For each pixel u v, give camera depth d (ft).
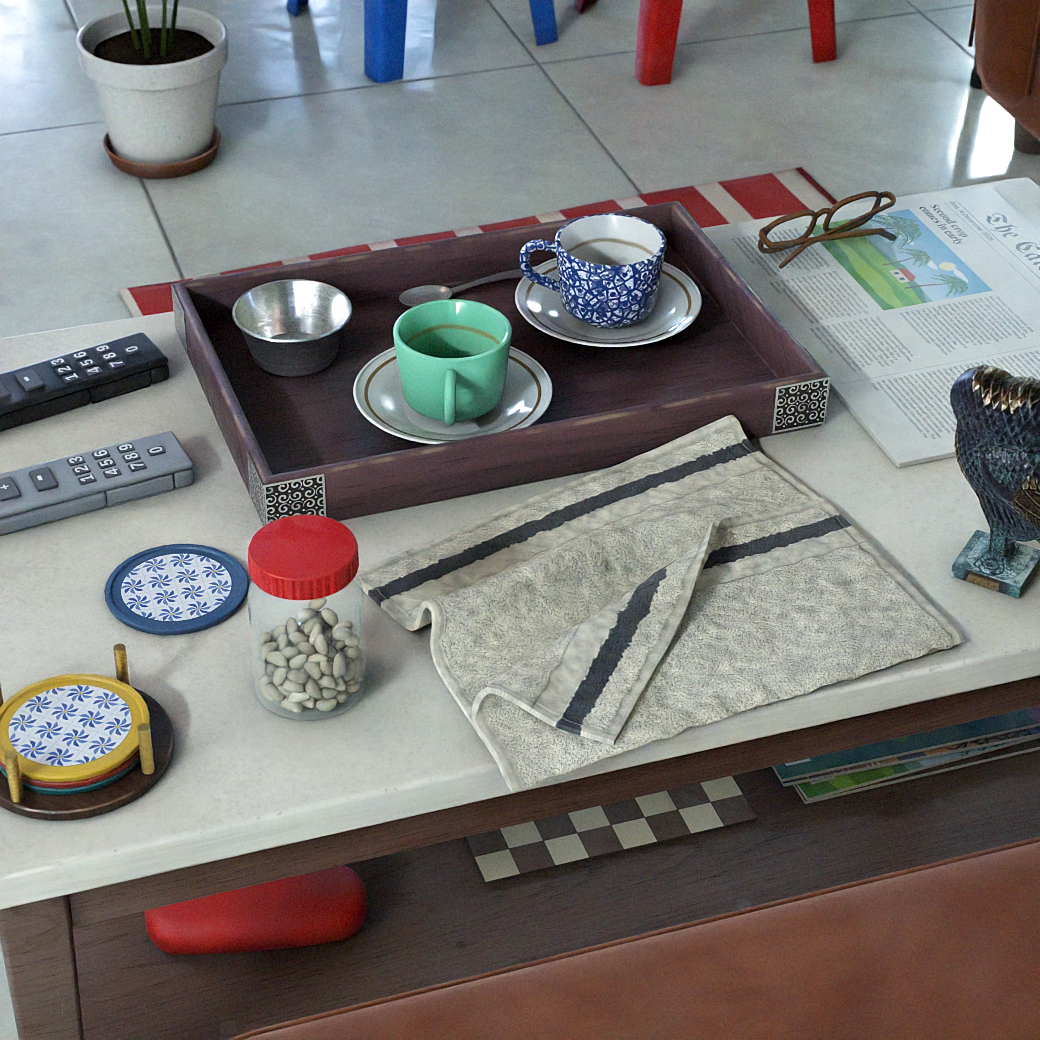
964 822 5.649
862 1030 3.927
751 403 5.257
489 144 9.711
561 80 10.237
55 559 4.913
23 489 5.007
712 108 10.022
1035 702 4.934
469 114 9.944
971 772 5.799
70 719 4.379
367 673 4.613
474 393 5.194
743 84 10.226
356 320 5.700
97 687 4.458
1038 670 4.755
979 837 5.607
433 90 10.136
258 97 10.054
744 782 5.757
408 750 4.425
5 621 4.737
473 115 9.937
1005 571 4.851
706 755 4.688
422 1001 3.994
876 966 4.054
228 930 5.191
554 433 5.106
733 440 5.266
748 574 4.856
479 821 4.579
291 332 5.630
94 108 9.942
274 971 5.219
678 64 10.391
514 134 9.791
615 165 9.567
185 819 4.261
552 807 4.626
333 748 4.427
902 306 5.801
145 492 5.088
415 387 5.207
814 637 4.684
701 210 9.212
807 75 10.310
